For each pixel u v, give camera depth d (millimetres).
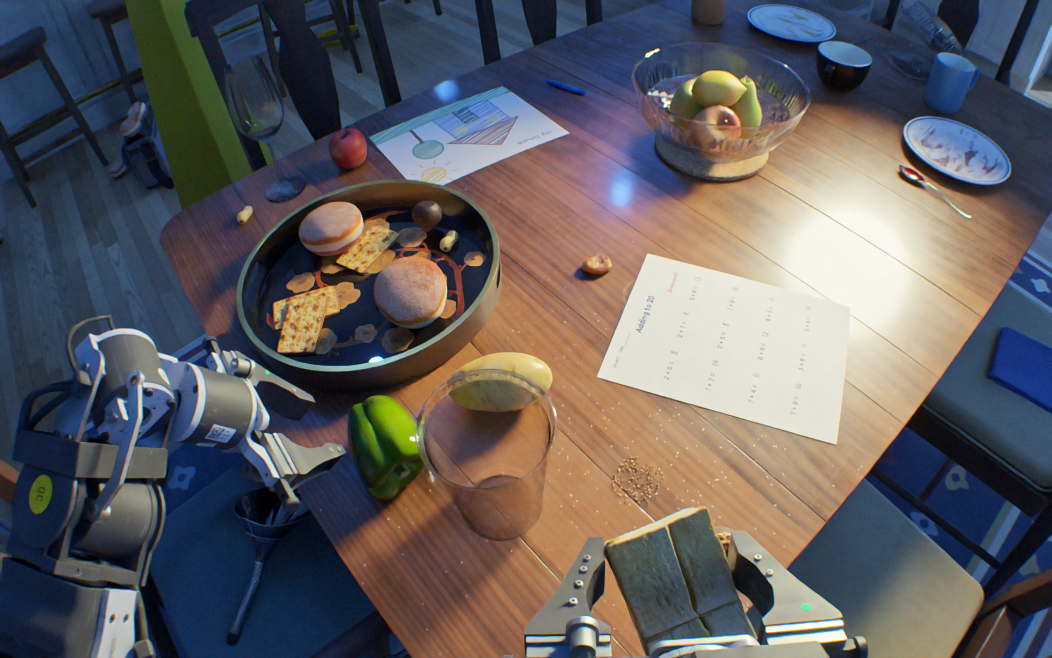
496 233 833
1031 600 725
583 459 666
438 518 626
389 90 1472
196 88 1633
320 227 831
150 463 374
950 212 916
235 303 830
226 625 823
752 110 951
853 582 841
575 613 304
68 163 2567
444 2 3411
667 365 738
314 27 3262
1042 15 2374
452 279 835
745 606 557
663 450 669
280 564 887
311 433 694
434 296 744
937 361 729
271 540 859
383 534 615
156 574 870
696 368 733
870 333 762
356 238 857
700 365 736
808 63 1237
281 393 534
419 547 606
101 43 2538
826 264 843
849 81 1112
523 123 1082
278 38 3158
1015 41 1406
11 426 1608
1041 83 2836
